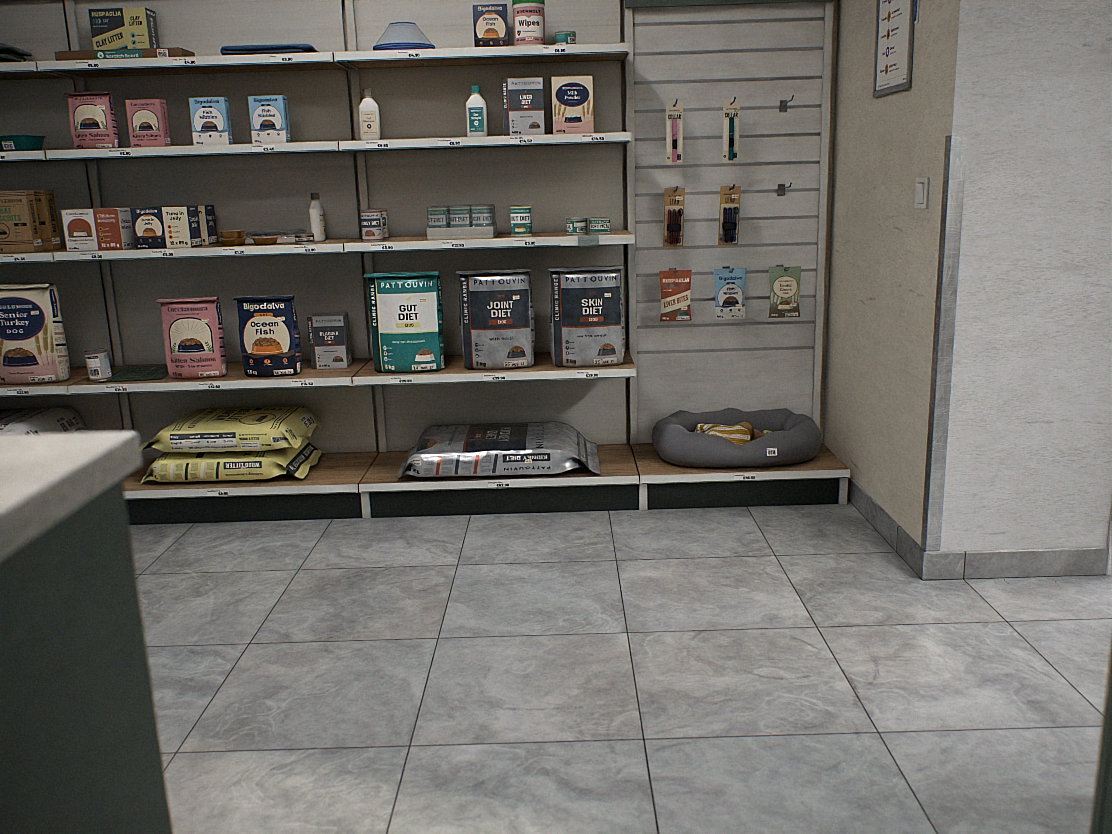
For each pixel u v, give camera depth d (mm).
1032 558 2790
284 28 3472
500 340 3377
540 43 3297
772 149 3576
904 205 2886
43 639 843
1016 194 2559
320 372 3475
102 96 3295
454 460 3391
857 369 3396
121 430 3820
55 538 868
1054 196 2561
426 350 3385
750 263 3674
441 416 3810
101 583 950
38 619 836
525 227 3325
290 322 3380
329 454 3815
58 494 847
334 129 3554
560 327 3385
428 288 3348
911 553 2887
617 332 3391
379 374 3403
